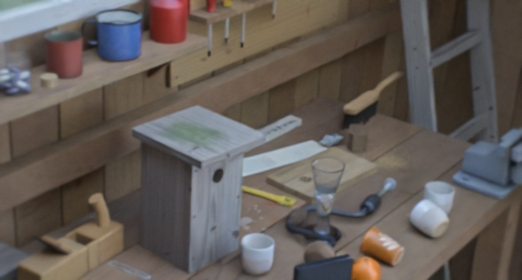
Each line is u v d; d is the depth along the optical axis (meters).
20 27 1.759
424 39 2.567
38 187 1.849
